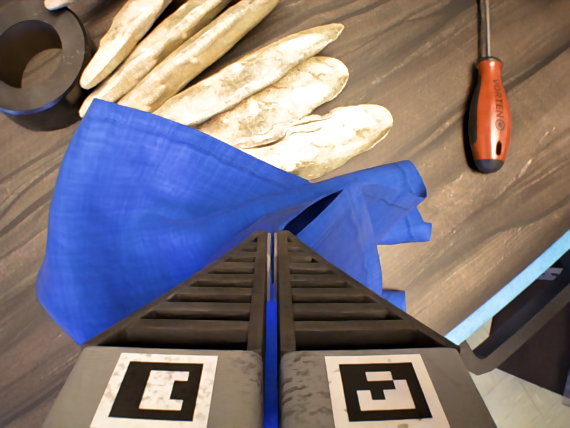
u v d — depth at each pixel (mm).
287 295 103
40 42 246
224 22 221
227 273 119
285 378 76
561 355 1022
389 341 92
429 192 282
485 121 267
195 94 225
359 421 66
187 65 227
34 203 250
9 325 243
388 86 284
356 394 71
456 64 292
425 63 288
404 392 72
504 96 269
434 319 277
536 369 1101
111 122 206
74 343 248
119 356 79
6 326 243
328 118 243
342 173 275
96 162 212
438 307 278
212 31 223
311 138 245
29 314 245
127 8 227
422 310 276
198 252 243
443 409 68
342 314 98
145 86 228
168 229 242
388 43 286
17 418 239
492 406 1347
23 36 232
